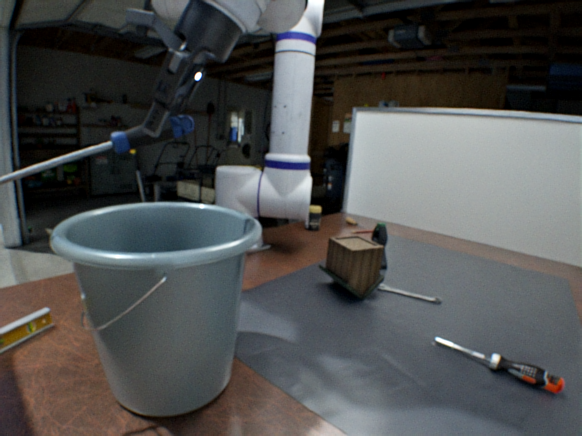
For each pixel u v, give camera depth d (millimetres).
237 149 10759
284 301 774
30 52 4226
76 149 4726
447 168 1499
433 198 1567
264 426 408
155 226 541
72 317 607
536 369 483
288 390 481
